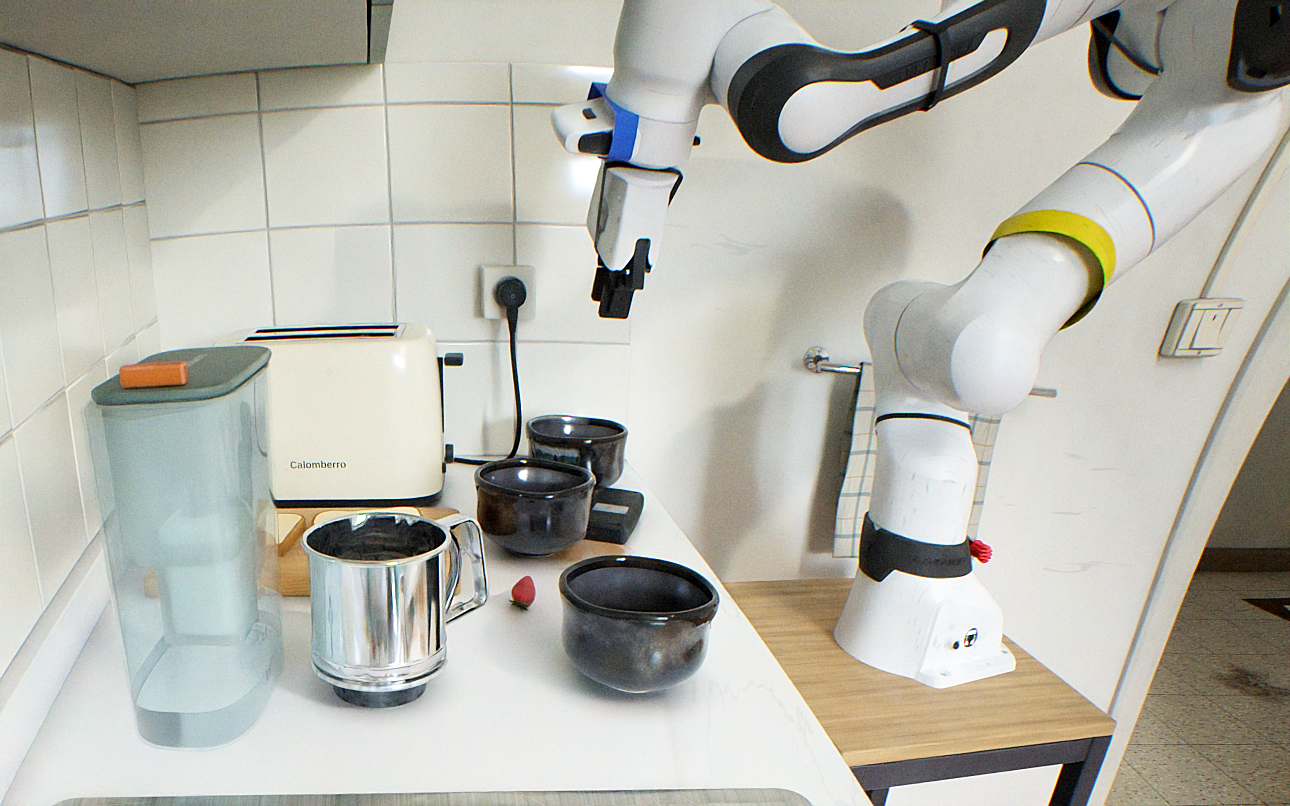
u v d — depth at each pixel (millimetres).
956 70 618
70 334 869
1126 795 2062
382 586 689
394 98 1047
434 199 1116
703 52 672
